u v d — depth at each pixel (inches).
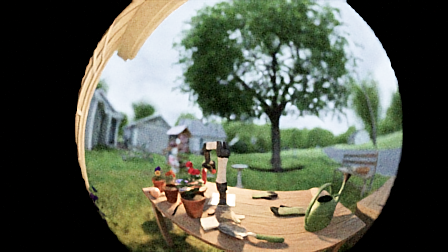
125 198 23.38
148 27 14.29
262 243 8.54
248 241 9.35
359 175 31.95
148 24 12.28
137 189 43.13
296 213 14.89
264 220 15.41
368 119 264.35
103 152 59.88
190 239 22.02
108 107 113.99
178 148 141.15
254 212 19.08
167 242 13.16
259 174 164.44
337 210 9.77
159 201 16.17
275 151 230.56
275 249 6.58
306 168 167.70
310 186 81.96
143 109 763.58
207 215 16.65
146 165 118.04
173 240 17.16
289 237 8.62
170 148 148.01
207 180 117.45
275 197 26.56
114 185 24.55
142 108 759.83
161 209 13.36
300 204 19.20
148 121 269.32
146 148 144.51
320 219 8.13
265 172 176.00
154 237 12.68
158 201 15.96
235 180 127.96
